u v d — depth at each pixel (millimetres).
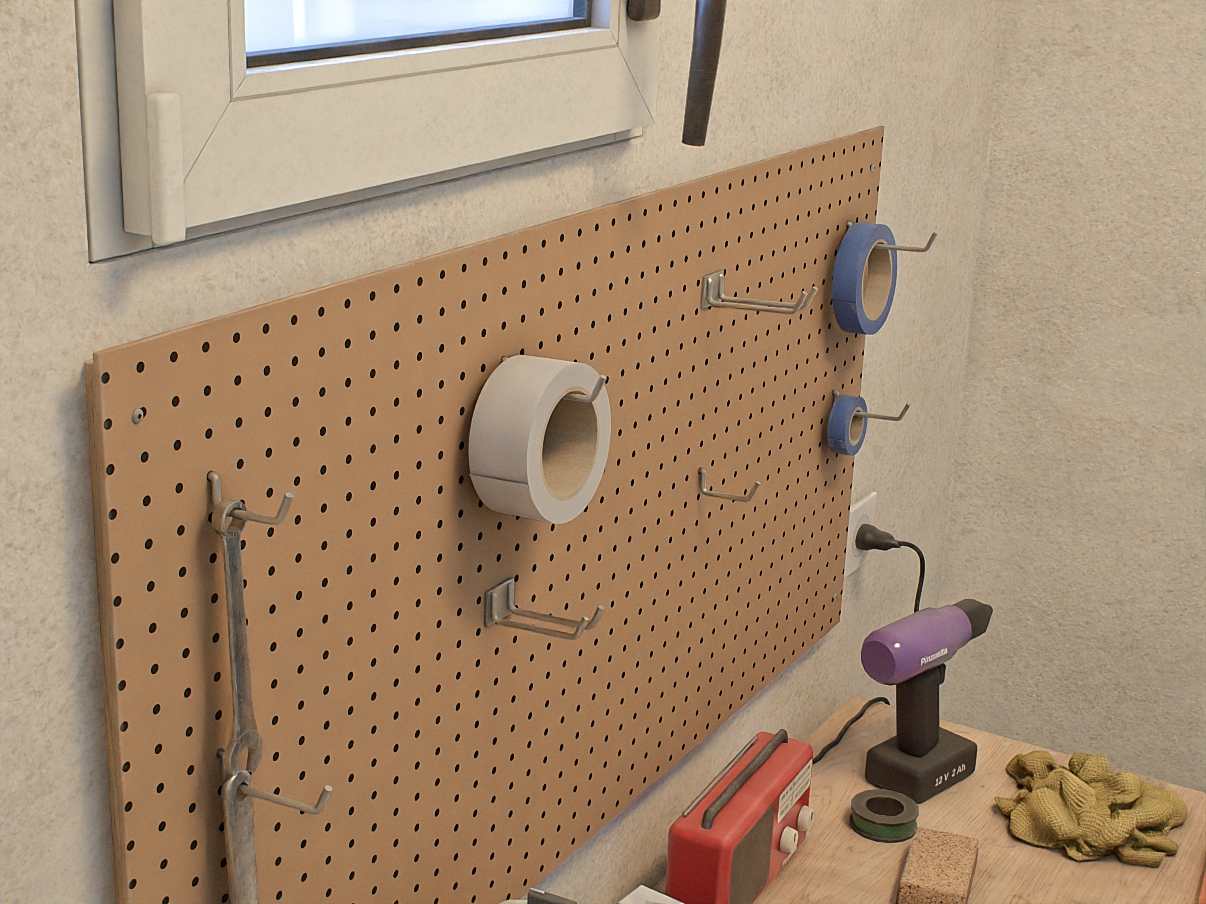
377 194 1127
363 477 1136
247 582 1054
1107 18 2082
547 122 1246
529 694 1388
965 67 2065
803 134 1695
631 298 1407
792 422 1755
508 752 1377
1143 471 2203
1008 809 1825
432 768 1282
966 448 2315
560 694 1434
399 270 1126
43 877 983
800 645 1899
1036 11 2122
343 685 1162
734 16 1518
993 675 2381
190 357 972
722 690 1733
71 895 1005
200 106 940
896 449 2118
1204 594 2204
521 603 1349
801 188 1660
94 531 963
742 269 1581
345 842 1201
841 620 2066
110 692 991
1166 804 1802
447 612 1258
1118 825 1742
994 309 2246
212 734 1053
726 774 1665
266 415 1039
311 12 1169
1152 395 2172
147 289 964
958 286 2204
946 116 2041
